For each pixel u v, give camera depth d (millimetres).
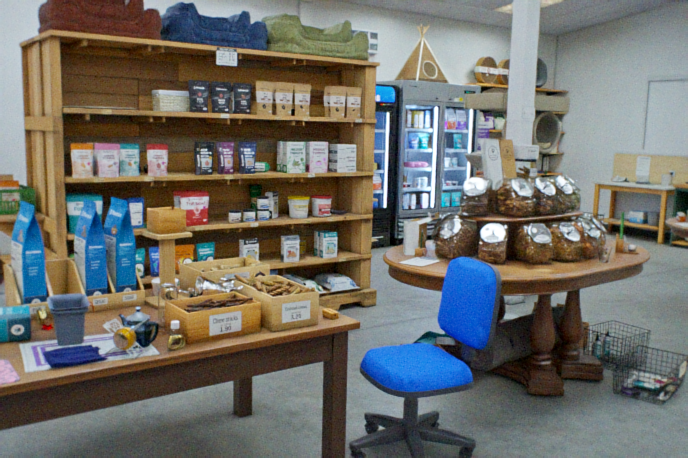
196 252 5331
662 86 10026
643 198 10381
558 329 4284
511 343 4083
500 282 3054
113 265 2962
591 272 3769
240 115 4964
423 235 4225
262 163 5312
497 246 3857
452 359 3136
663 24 9953
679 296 6524
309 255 5739
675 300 6360
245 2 8059
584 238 4173
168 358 2344
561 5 9617
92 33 4297
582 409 3781
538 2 5755
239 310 2581
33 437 3280
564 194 4428
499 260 3908
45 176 4628
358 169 5783
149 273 4893
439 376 2978
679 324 5548
